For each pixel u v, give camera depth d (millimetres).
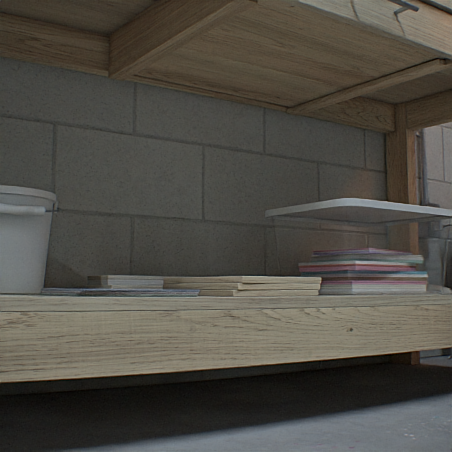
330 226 1955
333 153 1989
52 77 1491
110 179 1555
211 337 977
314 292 1242
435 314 1284
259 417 1165
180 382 1612
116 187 1562
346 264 1445
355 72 1510
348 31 1267
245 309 1019
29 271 1167
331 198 1968
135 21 1414
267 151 1840
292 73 1523
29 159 1444
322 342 1104
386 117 2066
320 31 1269
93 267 1511
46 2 1337
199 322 968
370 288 1458
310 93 1678
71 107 1512
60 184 1481
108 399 1344
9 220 1139
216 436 1009
